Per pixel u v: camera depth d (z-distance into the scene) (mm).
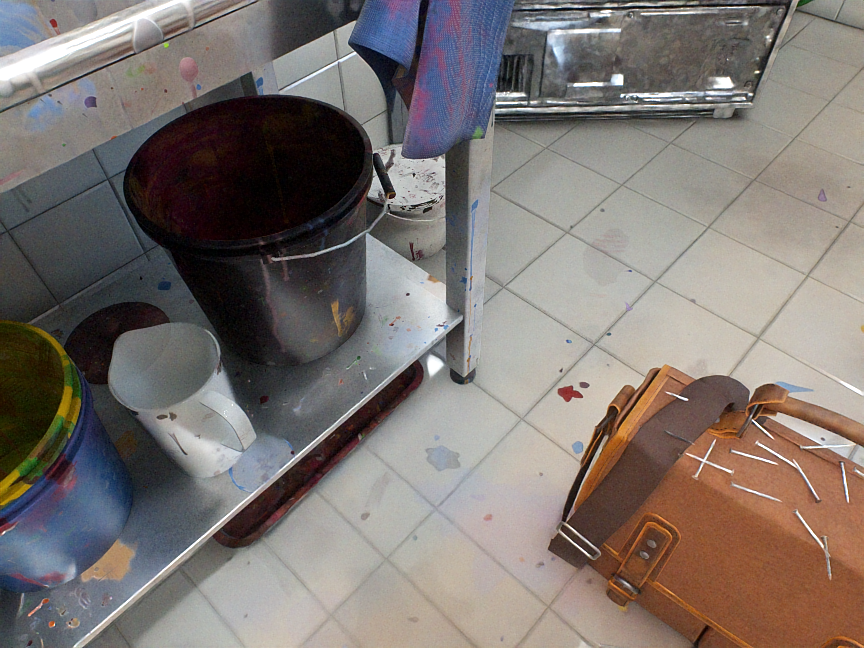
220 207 897
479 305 932
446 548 890
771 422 651
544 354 1097
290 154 881
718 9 1321
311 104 818
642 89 1458
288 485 952
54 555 643
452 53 442
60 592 687
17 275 919
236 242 654
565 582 859
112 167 940
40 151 360
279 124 851
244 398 838
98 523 676
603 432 728
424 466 970
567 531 748
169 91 398
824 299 1161
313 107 820
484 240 836
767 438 640
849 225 1282
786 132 1484
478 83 492
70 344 897
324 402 831
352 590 859
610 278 1206
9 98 274
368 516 922
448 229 820
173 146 803
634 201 1343
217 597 856
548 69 1401
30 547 609
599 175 1400
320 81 1143
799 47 1727
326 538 903
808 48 1721
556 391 1049
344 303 827
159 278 980
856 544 563
